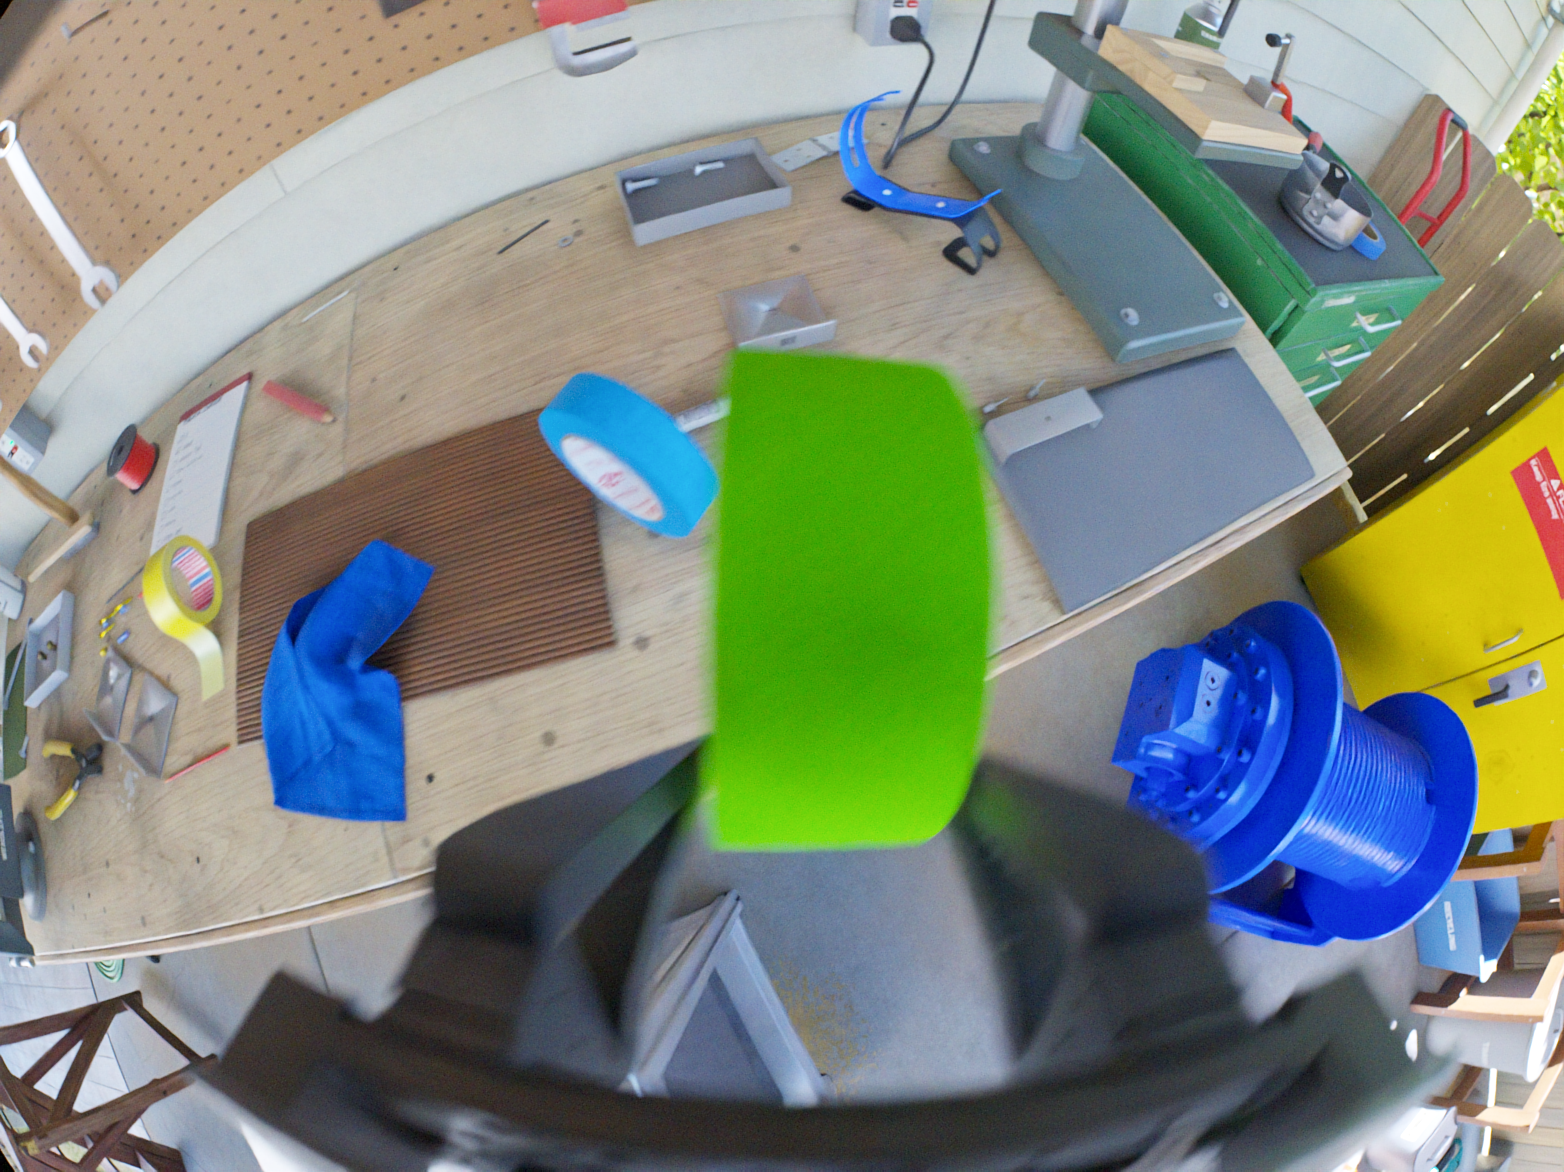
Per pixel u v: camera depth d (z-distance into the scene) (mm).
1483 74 546
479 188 538
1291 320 572
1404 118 785
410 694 362
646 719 373
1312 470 473
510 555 401
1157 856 67
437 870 64
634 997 88
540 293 491
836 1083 1004
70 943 206
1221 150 319
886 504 99
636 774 107
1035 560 425
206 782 319
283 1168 215
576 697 375
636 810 94
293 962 950
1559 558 583
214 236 363
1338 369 834
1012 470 441
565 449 359
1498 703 791
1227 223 580
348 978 967
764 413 104
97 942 225
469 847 68
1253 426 480
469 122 463
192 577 357
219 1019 824
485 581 393
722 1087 794
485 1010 52
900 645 97
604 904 100
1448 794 737
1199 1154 51
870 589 96
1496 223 684
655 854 111
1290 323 576
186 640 335
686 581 405
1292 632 900
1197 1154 51
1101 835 75
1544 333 669
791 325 482
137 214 240
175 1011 780
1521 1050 496
